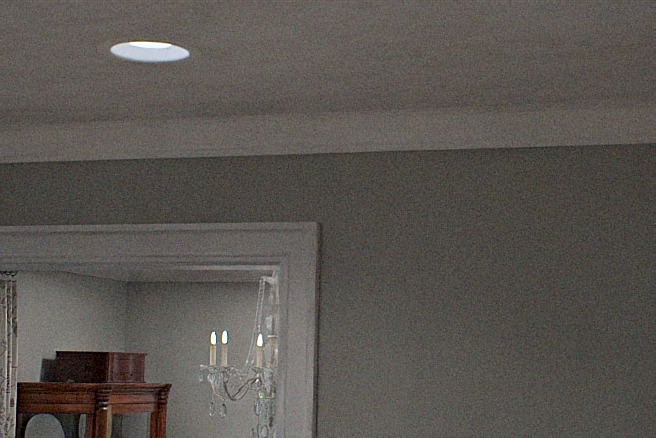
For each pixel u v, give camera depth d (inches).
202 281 296.24
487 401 112.42
